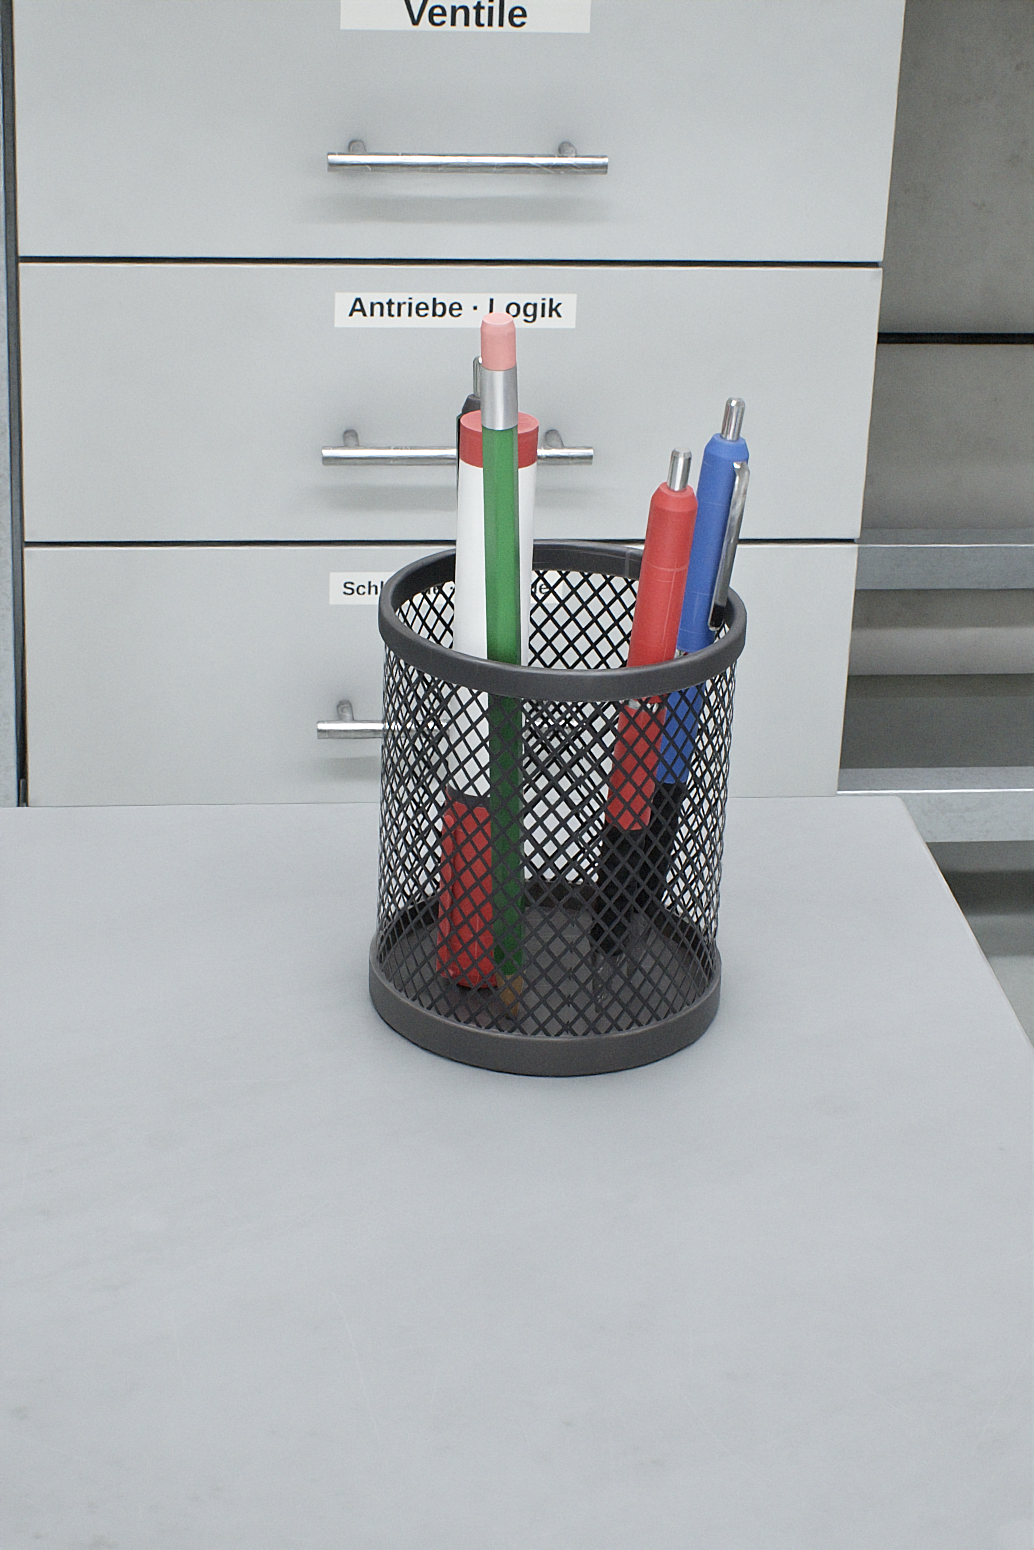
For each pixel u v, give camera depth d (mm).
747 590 2229
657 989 768
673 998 797
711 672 742
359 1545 609
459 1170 728
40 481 2142
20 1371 654
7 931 821
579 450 2132
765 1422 649
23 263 2085
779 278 2145
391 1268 692
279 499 2165
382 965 806
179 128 2061
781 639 2246
